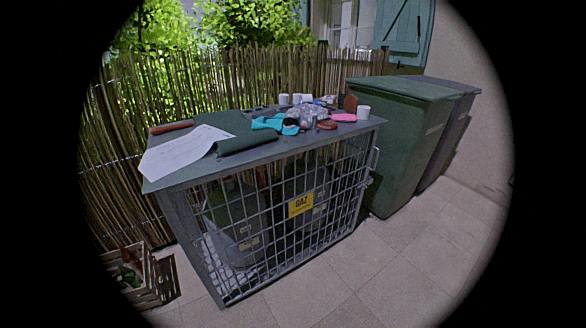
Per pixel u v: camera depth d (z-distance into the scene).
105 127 0.707
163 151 0.584
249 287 0.915
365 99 1.113
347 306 0.865
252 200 0.847
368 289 0.934
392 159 1.089
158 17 1.015
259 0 1.056
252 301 0.885
